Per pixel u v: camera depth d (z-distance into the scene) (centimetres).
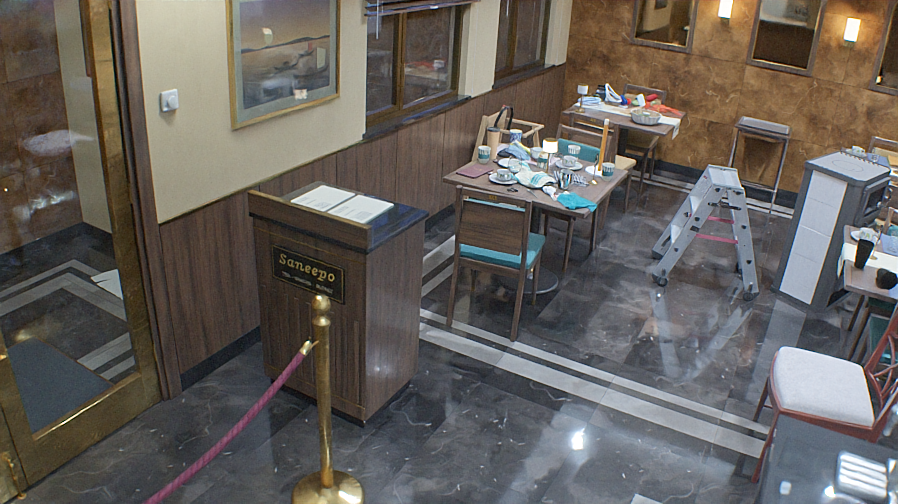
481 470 297.7
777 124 602.2
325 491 271.8
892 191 452.8
